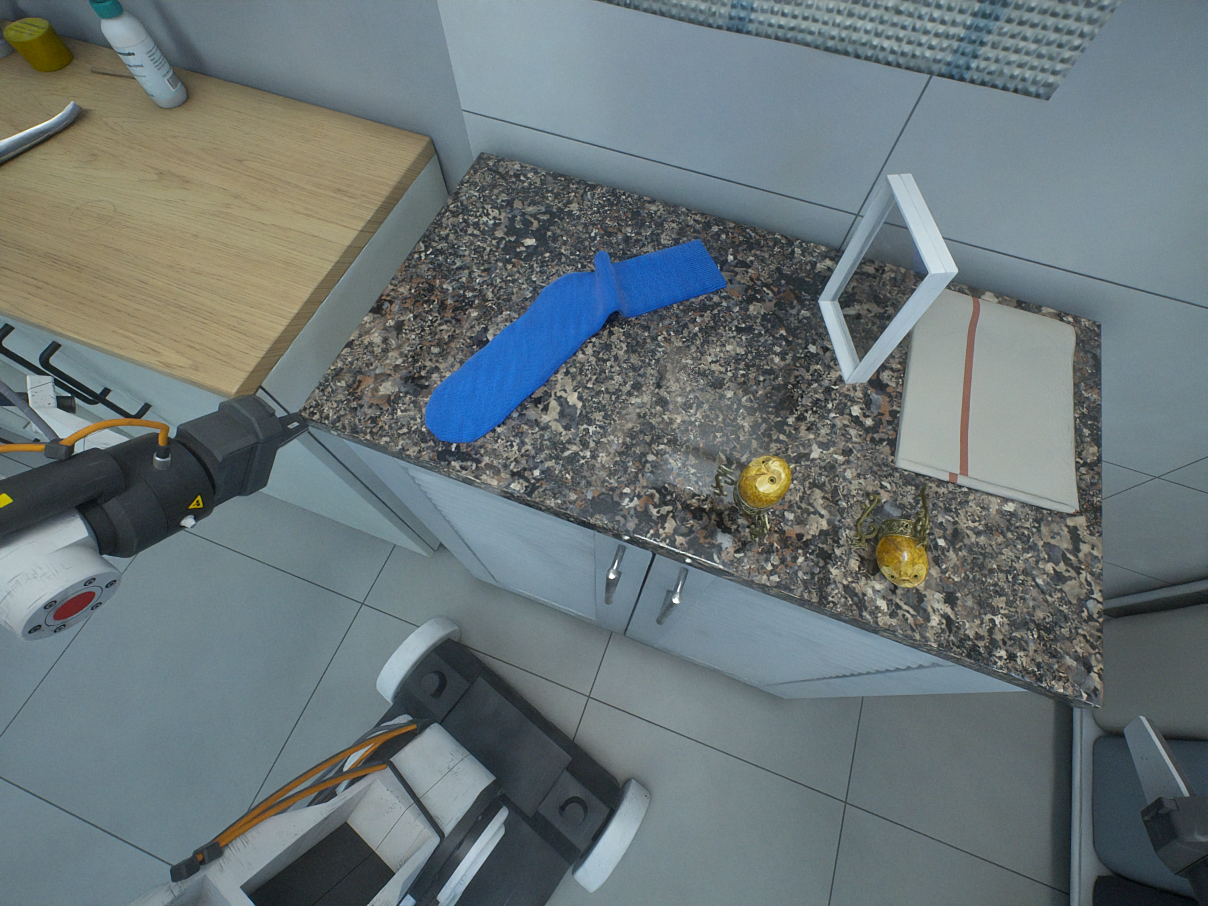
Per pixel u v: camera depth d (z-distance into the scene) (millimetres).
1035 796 1179
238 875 427
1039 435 562
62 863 1107
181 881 407
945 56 201
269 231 686
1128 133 485
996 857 1132
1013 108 499
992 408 575
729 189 673
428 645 1109
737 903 1095
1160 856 325
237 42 746
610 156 692
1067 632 486
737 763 1197
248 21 711
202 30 750
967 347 607
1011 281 645
